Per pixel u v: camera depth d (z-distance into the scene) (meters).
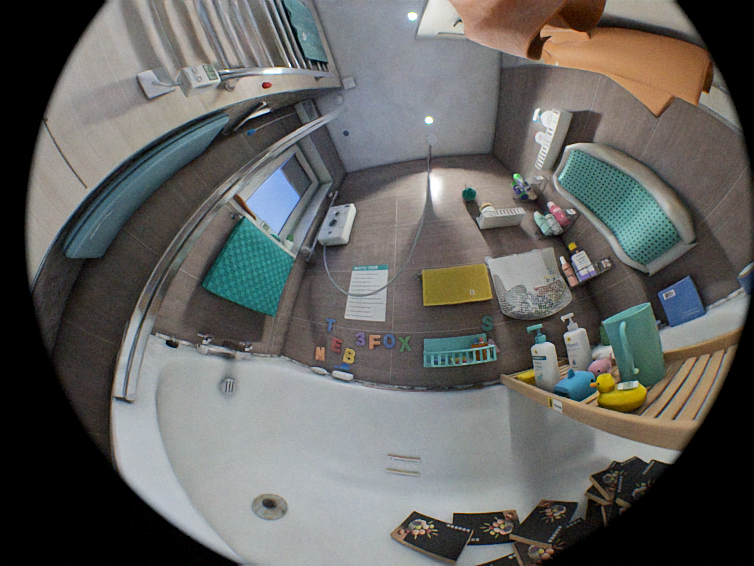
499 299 0.527
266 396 0.292
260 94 0.306
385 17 0.502
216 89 0.164
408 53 0.726
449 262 0.722
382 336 0.568
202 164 0.309
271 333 0.543
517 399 0.241
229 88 0.194
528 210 0.785
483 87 0.851
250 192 0.650
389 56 0.752
